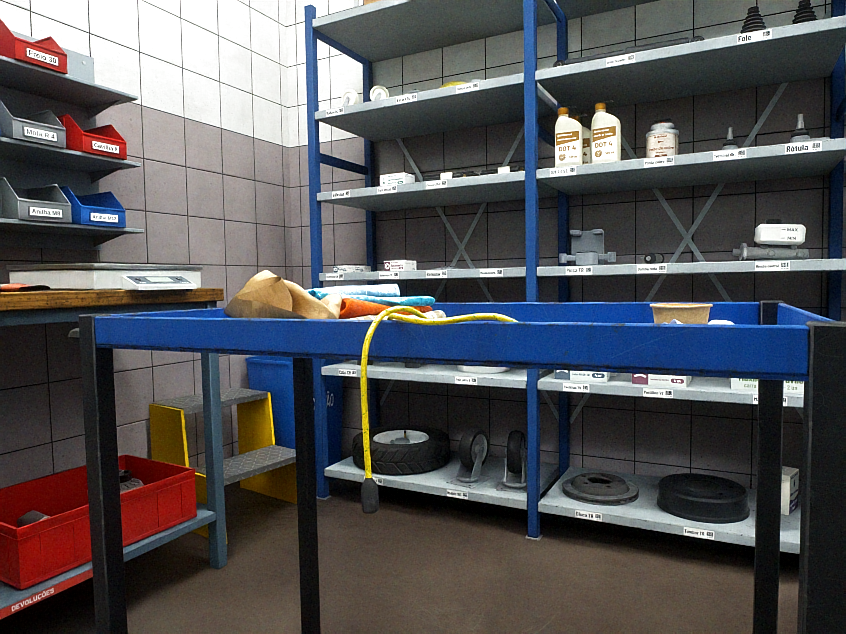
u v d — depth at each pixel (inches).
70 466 79.63
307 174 116.49
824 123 77.05
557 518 86.98
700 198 84.45
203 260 99.44
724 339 16.87
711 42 66.76
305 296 26.42
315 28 92.45
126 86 86.32
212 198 100.99
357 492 99.42
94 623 61.41
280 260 116.36
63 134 68.22
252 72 108.92
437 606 63.84
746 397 67.28
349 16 88.83
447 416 105.33
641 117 87.46
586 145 80.51
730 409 84.25
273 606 64.36
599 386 74.91
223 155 103.03
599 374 76.58
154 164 90.75
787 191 79.45
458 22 91.25
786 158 65.85
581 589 66.77
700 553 74.87
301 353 23.45
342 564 73.86
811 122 77.71
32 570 54.65
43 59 65.96
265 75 111.95
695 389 70.13
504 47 96.49
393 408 110.46
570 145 76.82
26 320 53.00
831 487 15.88
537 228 78.13
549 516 87.79
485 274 81.15
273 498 97.23
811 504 16.10
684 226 85.65
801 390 66.26
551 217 94.60
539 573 70.66
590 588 66.95
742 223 82.18
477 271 81.69
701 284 85.06
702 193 84.29
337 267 94.19
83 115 79.95
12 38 63.45
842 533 15.82
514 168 81.61
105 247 83.80
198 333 25.73
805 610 16.32
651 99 85.17
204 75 99.06
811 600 16.23
